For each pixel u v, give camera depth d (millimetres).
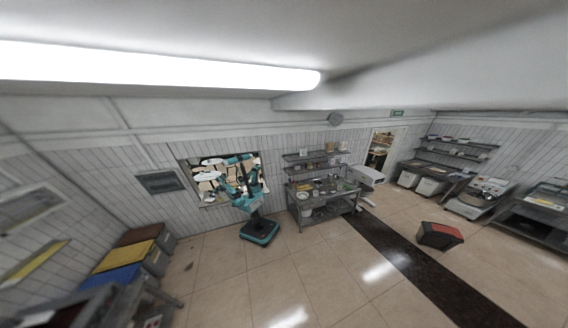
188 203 2117
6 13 219
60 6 206
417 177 3531
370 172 2662
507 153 2551
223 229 2574
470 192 2811
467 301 1573
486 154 2700
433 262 1976
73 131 1308
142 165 1648
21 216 1101
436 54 363
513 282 1738
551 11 231
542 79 251
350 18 242
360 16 237
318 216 2613
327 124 2317
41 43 312
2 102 1092
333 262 1993
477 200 2519
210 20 242
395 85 467
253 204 1899
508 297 1602
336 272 1870
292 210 2778
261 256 2088
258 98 1741
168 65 394
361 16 237
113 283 1045
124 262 1508
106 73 377
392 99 487
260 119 1879
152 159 1654
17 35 281
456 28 276
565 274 1814
